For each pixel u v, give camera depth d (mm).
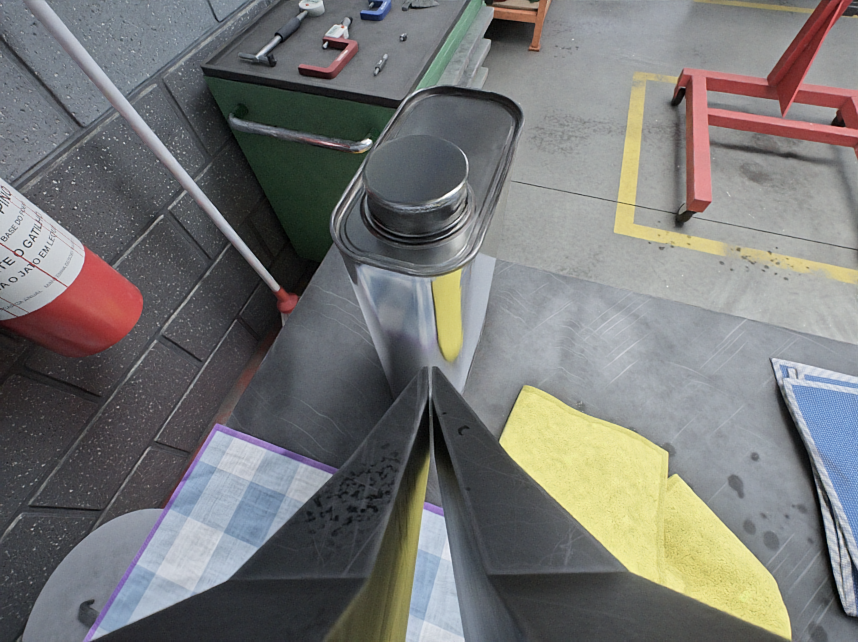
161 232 848
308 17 905
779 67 1675
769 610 206
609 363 303
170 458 1054
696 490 255
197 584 235
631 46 2246
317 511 52
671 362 302
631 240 1493
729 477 259
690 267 1419
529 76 2113
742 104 1924
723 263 1424
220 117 916
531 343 314
